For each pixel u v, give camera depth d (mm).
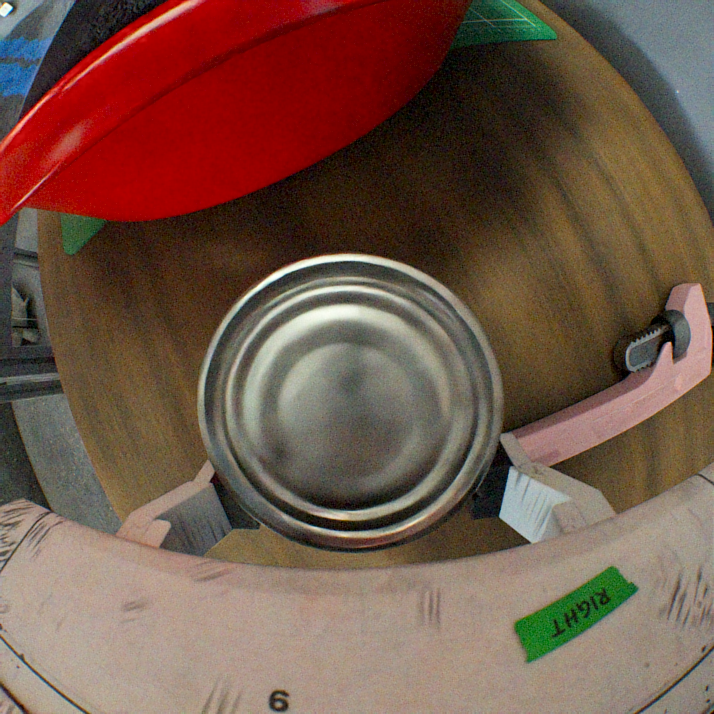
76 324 183
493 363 62
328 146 134
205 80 59
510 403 160
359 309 68
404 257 164
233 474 69
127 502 181
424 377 67
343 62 77
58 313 185
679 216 145
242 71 62
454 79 159
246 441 70
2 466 944
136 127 63
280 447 69
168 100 59
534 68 153
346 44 68
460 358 65
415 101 162
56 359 186
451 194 162
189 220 174
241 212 171
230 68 58
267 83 72
